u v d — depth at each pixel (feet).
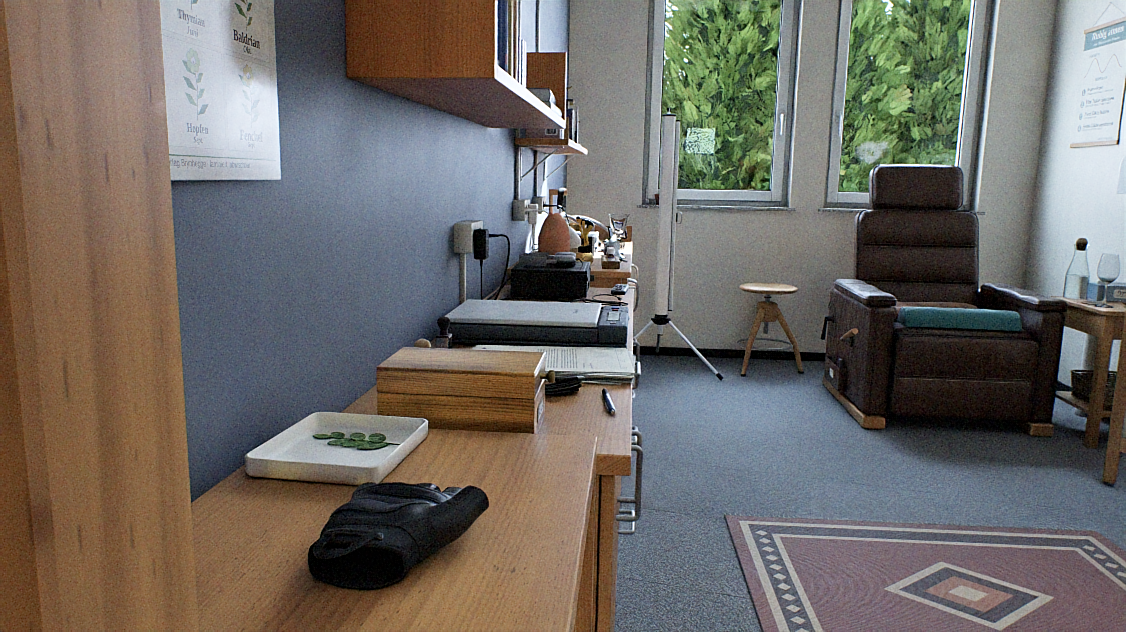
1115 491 9.812
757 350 16.752
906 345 11.753
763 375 15.367
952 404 11.806
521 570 2.099
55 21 0.343
